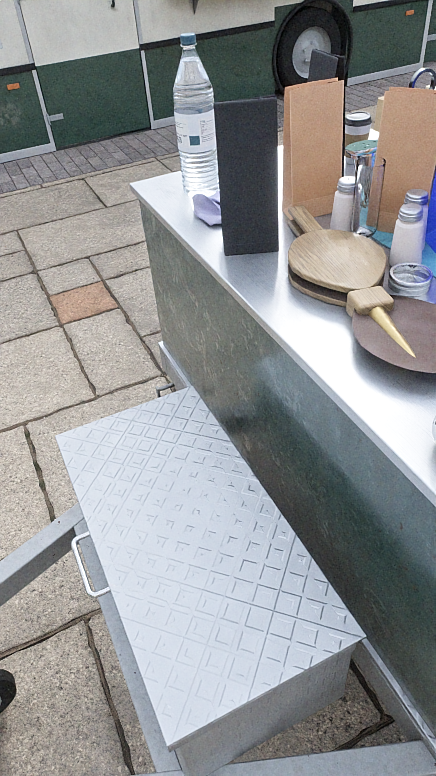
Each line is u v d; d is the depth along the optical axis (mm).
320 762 912
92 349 2575
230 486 1041
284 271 1035
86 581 929
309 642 819
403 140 1004
